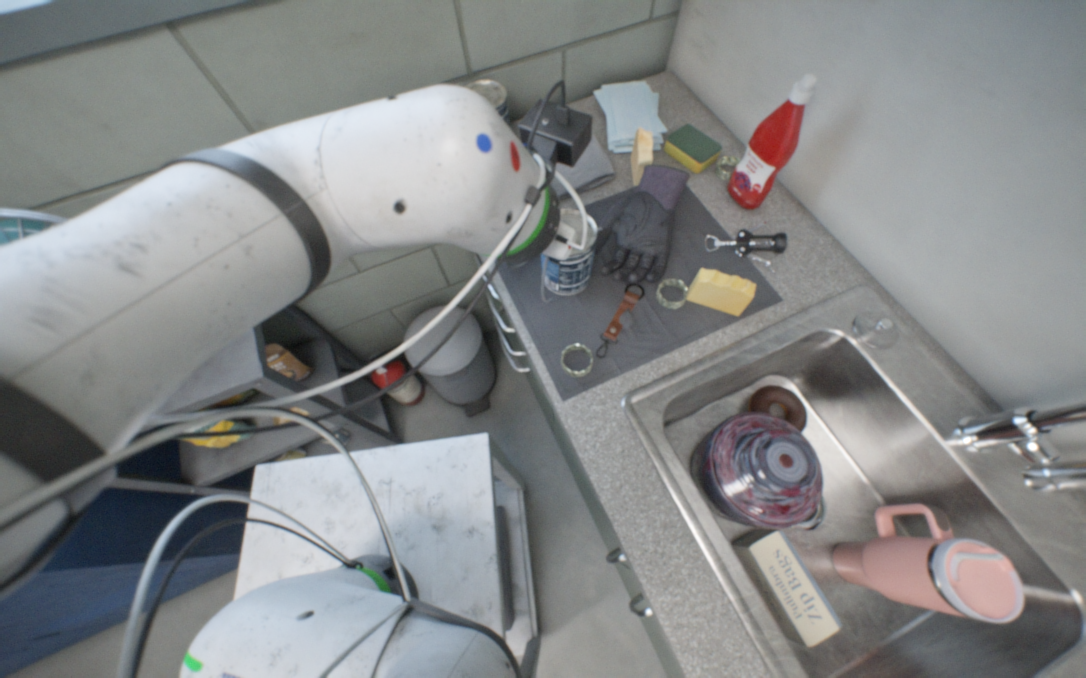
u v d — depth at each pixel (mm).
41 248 173
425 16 662
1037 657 478
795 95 580
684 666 469
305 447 1395
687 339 644
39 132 580
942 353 625
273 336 1141
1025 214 484
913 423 595
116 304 178
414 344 1242
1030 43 428
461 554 595
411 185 258
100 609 1055
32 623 934
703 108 877
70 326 162
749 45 729
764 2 673
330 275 1042
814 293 675
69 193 656
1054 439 546
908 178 582
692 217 749
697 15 808
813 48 631
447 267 1215
